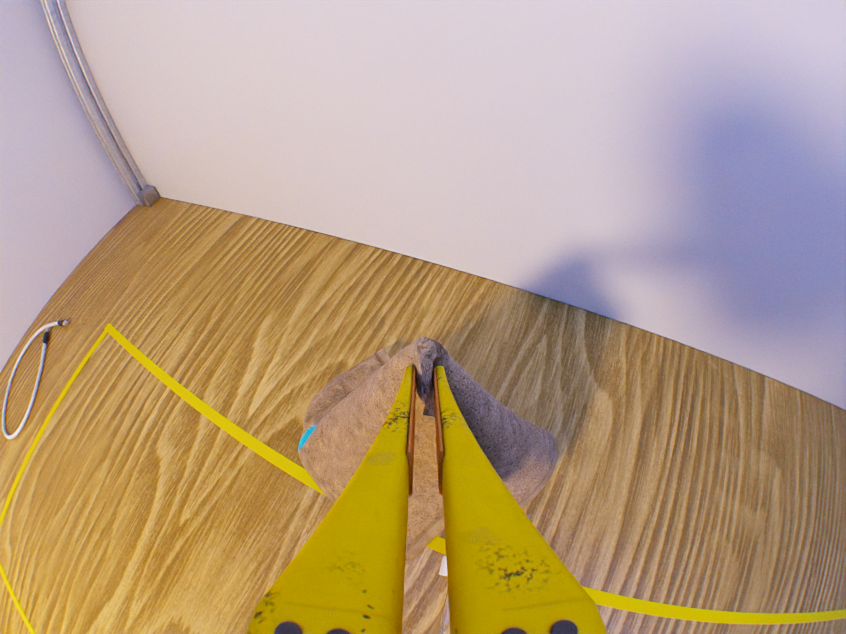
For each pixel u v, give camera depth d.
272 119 0.382
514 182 0.325
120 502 0.297
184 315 0.456
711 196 0.231
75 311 0.493
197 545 0.277
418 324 0.417
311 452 0.299
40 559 0.229
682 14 0.141
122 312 0.475
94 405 0.375
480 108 0.279
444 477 0.088
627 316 0.384
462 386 0.174
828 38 0.075
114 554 0.258
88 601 0.214
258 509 0.302
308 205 0.488
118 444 0.341
